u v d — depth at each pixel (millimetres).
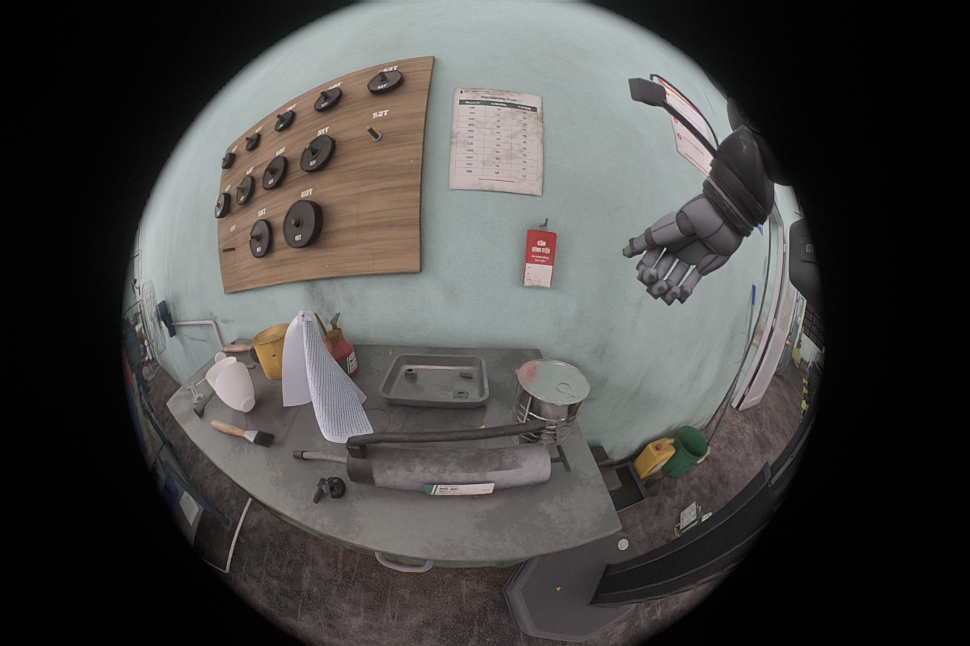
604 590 226
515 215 435
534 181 396
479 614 313
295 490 176
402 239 435
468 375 448
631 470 889
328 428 269
